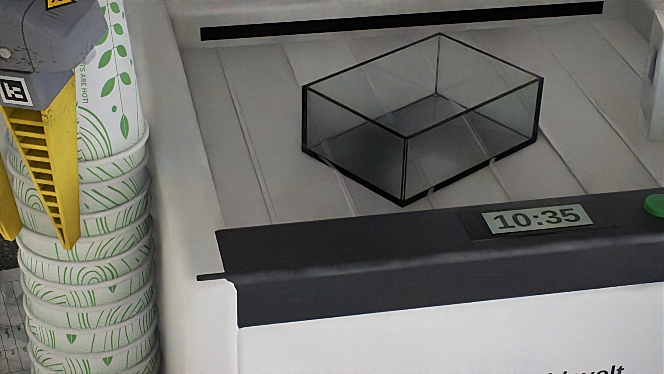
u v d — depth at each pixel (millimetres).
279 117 860
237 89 892
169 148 761
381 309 682
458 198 779
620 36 979
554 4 986
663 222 705
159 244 789
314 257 670
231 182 789
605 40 972
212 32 941
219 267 660
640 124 863
